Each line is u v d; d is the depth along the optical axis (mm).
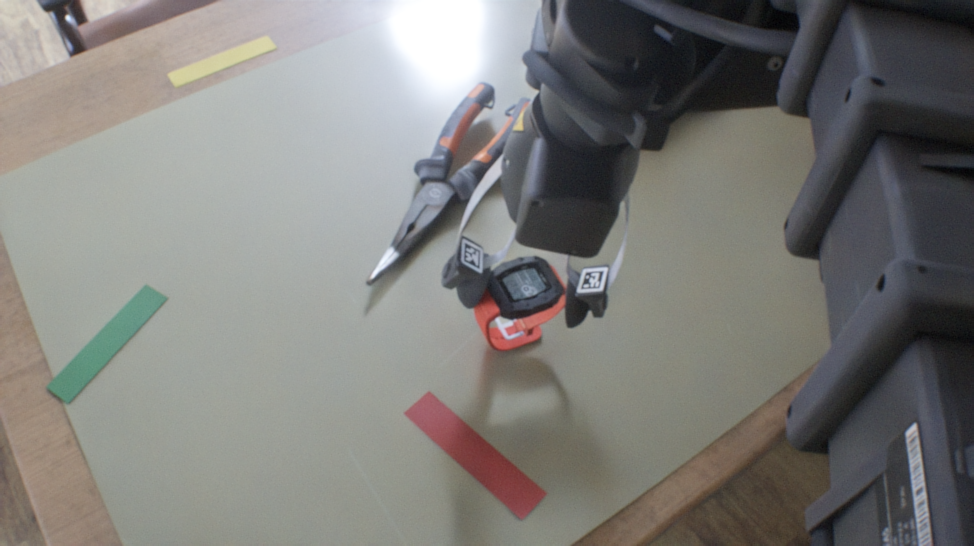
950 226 151
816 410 160
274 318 597
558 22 303
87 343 574
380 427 547
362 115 736
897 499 128
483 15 841
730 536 1255
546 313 581
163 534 490
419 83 768
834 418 158
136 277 613
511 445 544
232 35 806
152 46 792
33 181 670
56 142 702
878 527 134
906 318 130
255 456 528
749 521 1272
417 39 810
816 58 218
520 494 521
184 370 565
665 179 705
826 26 210
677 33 283
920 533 118
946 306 128
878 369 143
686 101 290
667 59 299
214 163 692
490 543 501
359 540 497
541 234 372
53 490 503
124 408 543
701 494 528
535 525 509
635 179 703
